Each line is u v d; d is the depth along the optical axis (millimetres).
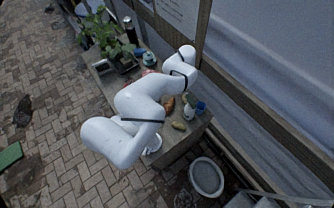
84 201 1510
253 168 1153
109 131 364
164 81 451
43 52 2666
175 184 1547
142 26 1443
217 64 826
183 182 1553
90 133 362
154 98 421
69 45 2728
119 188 1553
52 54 2627
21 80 2363
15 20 3240
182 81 477
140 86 392
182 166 1630
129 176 1604
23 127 1948
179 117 997
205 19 651
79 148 1779
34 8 3443
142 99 363
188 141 1179
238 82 760
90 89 2208
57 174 1648
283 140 678
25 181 1626
